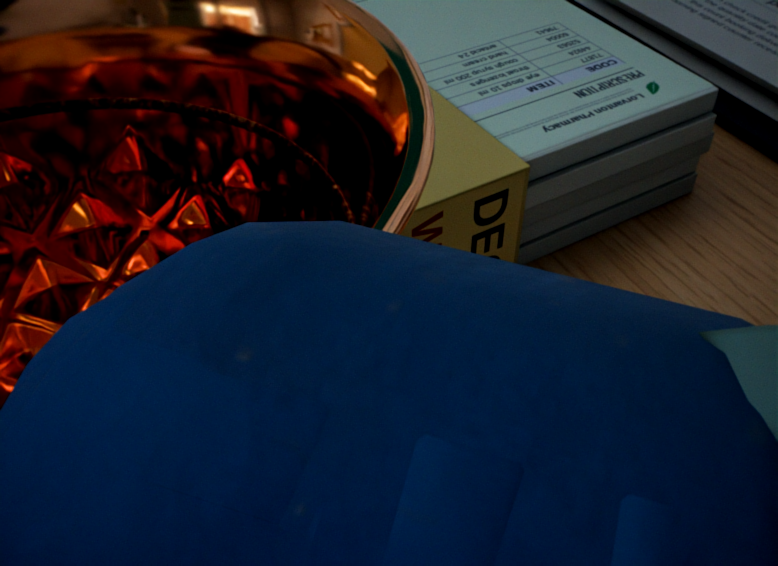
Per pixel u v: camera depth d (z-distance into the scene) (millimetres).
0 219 124
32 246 129
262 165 117
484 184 199
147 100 118
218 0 108
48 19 111
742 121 285
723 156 276
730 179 267
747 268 235
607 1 351
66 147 122
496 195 204
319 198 110
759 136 278
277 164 115
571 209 232
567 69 240
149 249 136
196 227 133
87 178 126
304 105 105
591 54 247
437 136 214
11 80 114
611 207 243
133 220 131
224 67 112
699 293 228
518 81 235
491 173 202
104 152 123
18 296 132
